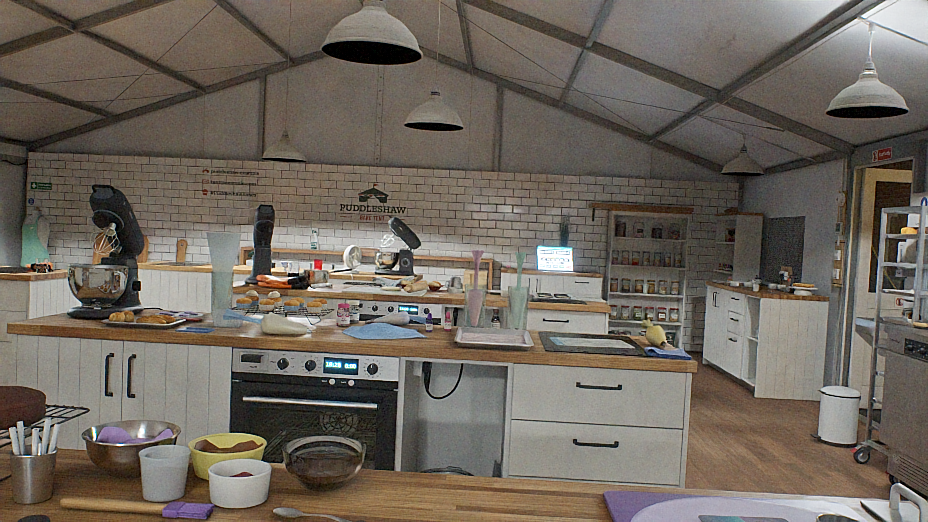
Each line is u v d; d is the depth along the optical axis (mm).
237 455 1168
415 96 9495
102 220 3031
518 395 2645
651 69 6373
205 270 6410
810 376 6590
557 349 2699
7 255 9359
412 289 4710
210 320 3052
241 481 1060
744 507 1127
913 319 4231
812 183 7225
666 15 5129
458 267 9384
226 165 9465
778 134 6913
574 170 9438
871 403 4677
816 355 6581
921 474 3862
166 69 8520
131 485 1135
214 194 9482
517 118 9447
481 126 9468
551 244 9316
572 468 2646
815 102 5645
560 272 8726
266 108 9583
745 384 7067
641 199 9245
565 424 2641
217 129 9626
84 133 9706
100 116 9512
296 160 6882
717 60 5617
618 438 2635
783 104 6015
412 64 9480
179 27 7399
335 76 9530
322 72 9536
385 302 4665
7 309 4825
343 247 9434
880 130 5689
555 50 7133
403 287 5097
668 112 7760
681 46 5616
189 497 1099
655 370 2606
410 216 9387
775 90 5763
